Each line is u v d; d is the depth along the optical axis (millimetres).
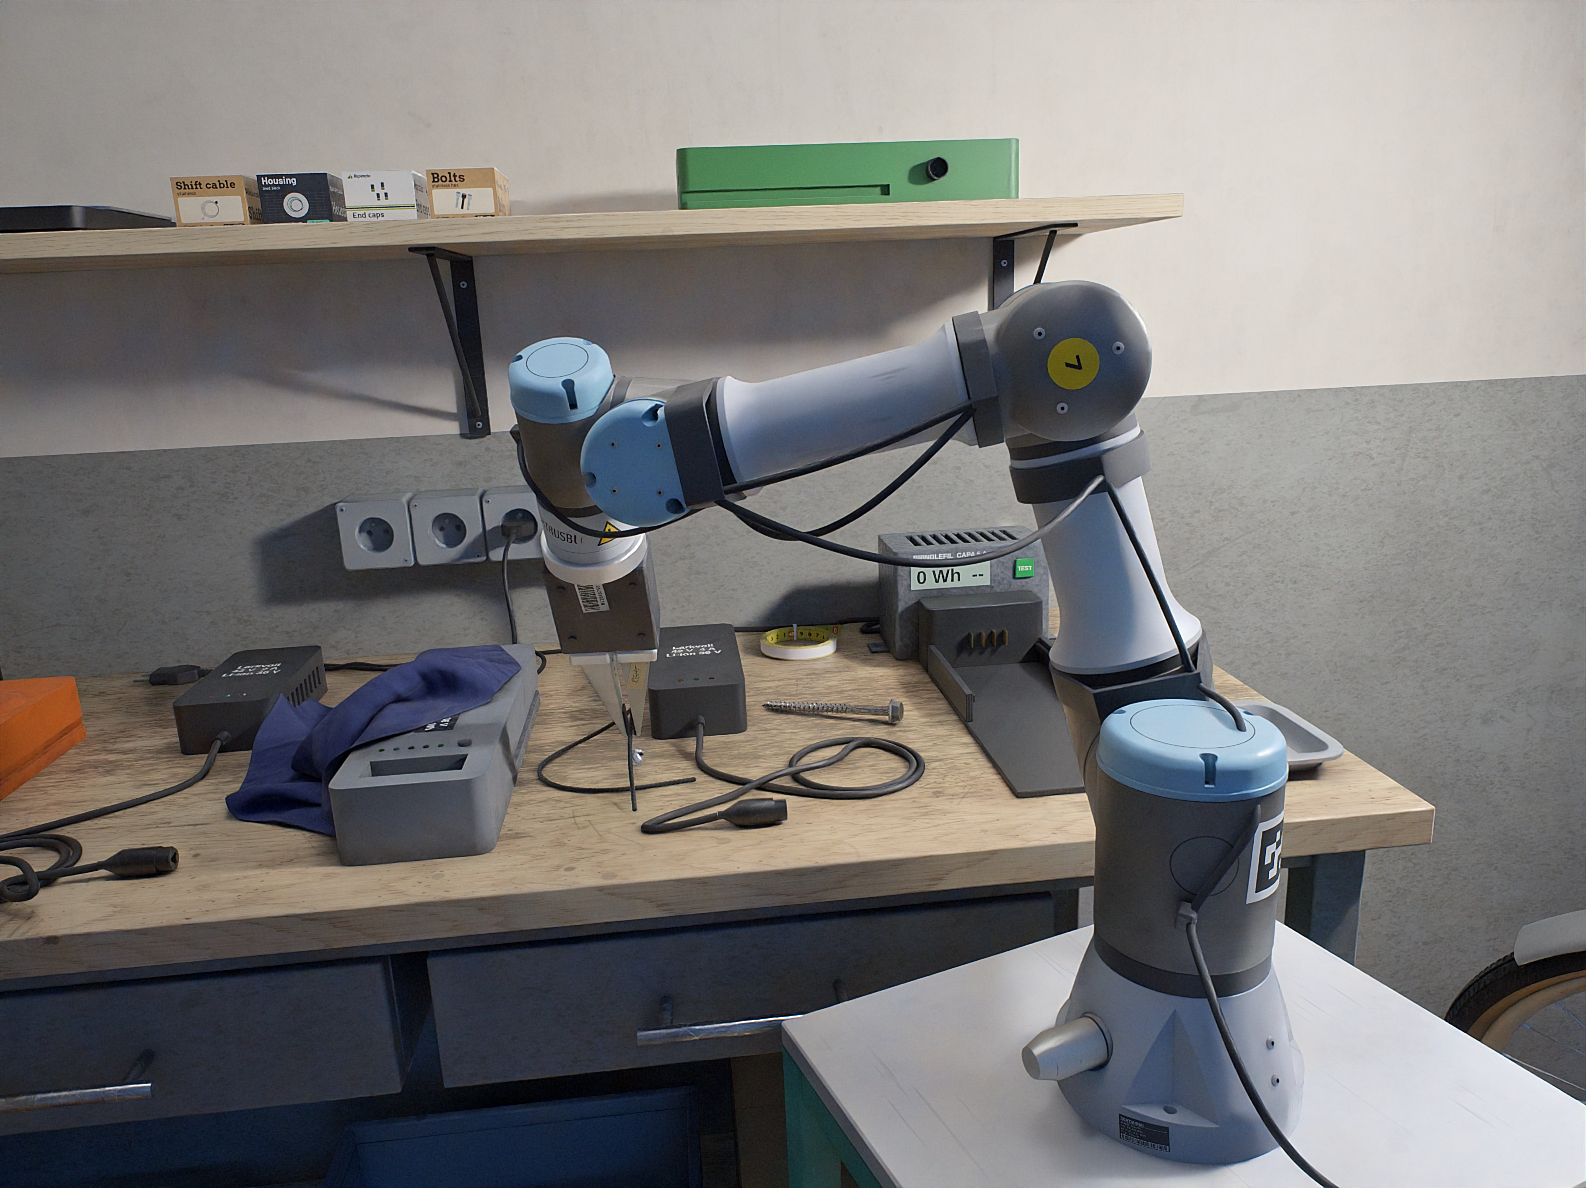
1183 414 1337
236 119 1149
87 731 1087
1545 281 1346
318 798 888
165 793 925
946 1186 543
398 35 1146
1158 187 1269
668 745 991
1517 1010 1264
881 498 544
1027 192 1254
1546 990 1225
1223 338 1320
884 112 1217
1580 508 1425
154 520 1236
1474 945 1572
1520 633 1459
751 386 568
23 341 1177
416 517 1215
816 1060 637
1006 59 1217
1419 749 1485
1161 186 1269
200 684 1061
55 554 1233
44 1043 772
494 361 1235
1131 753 540
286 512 1250
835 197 1060
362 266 1196
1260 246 1298
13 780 952
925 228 1051
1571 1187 527
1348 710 1459
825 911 820
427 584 1286
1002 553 555
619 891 759
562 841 819
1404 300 1333
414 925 748
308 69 1145
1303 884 872
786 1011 830
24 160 1137
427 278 1206
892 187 1064
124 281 1174
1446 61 1270
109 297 1176
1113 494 610
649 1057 827
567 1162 1307
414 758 830
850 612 1351
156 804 913
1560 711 1495
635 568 764
